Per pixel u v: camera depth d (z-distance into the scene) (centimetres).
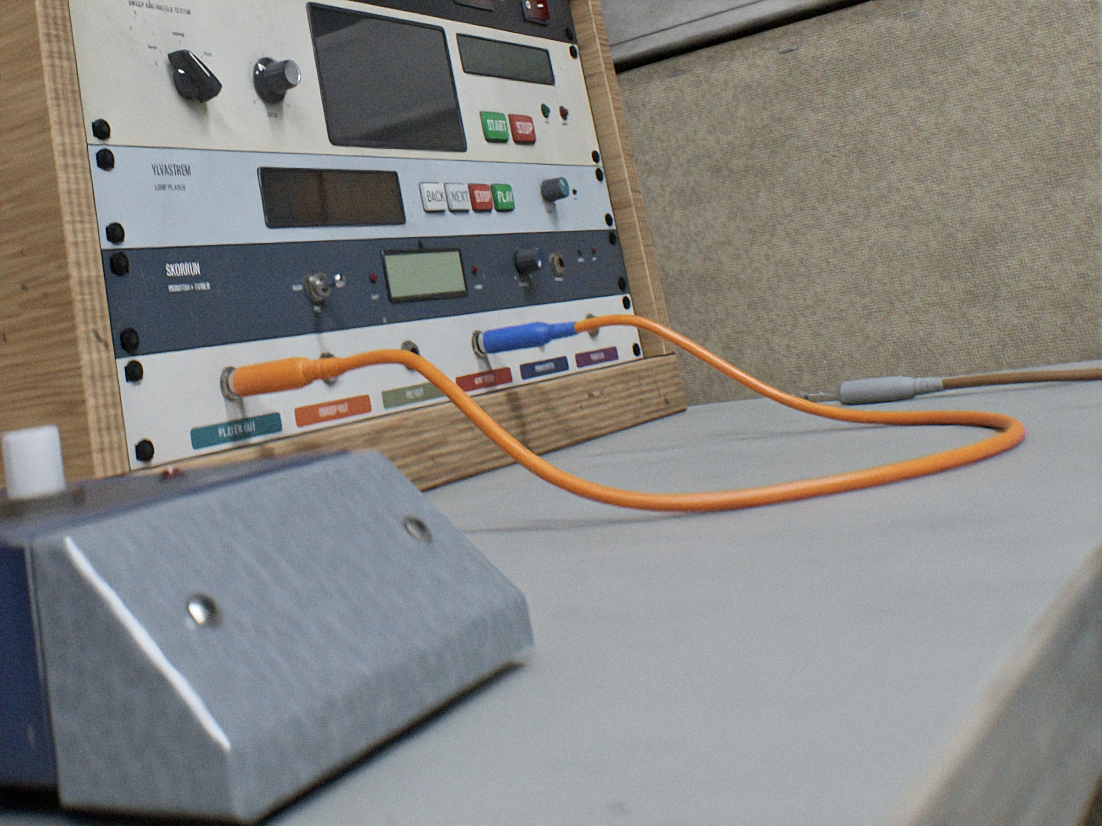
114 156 56.2
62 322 51.3
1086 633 26.5
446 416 68.0
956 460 45.0
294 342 62.1
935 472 44.7
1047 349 82.9
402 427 64.9
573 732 22.6
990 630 24.7
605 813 18.6
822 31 92.7
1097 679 26.2
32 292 52.5
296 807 21.0
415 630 24.8
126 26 58.8
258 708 20.8
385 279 68.9
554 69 90.3
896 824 16.9
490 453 70.2
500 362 75.5
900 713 20.9
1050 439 48.5
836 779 18.5
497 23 85.6
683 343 66.9
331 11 71.3
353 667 22.8
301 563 24.8
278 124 65.4
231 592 22.9
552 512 50.5
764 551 36.0
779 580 32.0
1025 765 21.2
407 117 74.5
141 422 53.5
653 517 45.2
